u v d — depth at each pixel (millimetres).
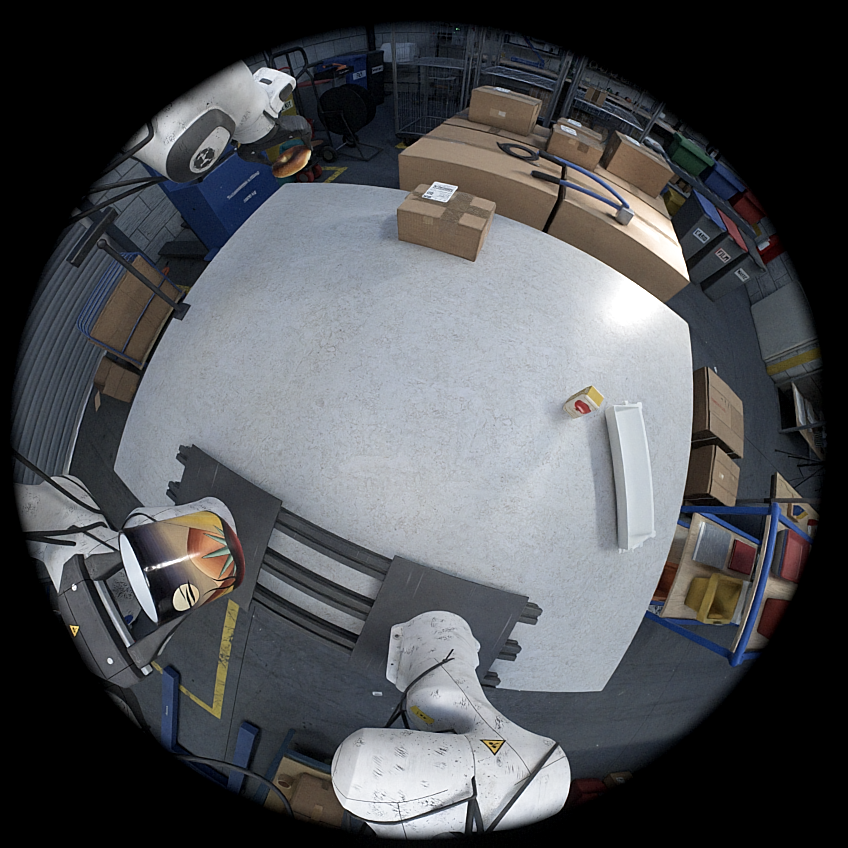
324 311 629
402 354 608
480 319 628
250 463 560
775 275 1228
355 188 736
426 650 351
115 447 1259
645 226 627
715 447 912
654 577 509
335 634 458
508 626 458
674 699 902
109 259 1055
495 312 633
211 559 163
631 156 572
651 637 1064
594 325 636
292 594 507
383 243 674
